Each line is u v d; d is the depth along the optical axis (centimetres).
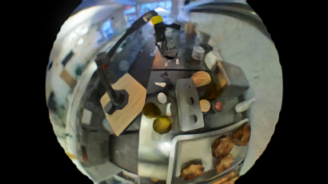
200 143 22.6
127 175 34.0
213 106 30.2
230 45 36.4
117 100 44.9
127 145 86.4
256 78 15.1
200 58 52.5
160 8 235.3
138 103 50.9
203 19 64.8
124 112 47.3
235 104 29.4
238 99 30.5
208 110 31.5
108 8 119.6
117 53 111.9
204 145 21.5
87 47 287.7
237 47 28.3
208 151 18.9
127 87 60.1
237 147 12.5
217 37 51.7
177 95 38.1
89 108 58.8
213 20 43.9
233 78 24.2
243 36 16.3
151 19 18.6
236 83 22.5
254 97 16.9
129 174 38.3
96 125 64.4
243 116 22.9
